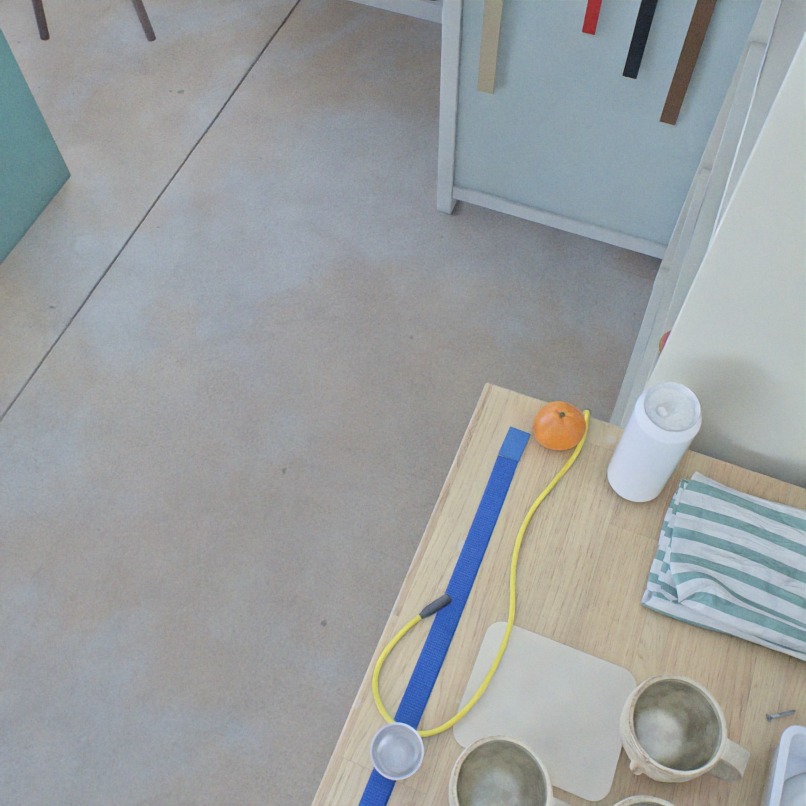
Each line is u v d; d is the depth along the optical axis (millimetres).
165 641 1708
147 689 1663
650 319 1973
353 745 853
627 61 1631
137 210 2263
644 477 913
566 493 981
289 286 2133
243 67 2528
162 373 2015
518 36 1733
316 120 2415
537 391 1974
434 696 874
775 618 876
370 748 804
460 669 887
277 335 2062
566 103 1823
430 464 1888
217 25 2622
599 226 2080
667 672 882
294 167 2329
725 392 942
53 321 2093
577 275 2134
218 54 2558
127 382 2004
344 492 1859
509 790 824
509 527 962
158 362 2030
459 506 975
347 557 1787
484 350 2031
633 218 2018
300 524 1824
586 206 2044
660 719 853
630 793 827
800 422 935
